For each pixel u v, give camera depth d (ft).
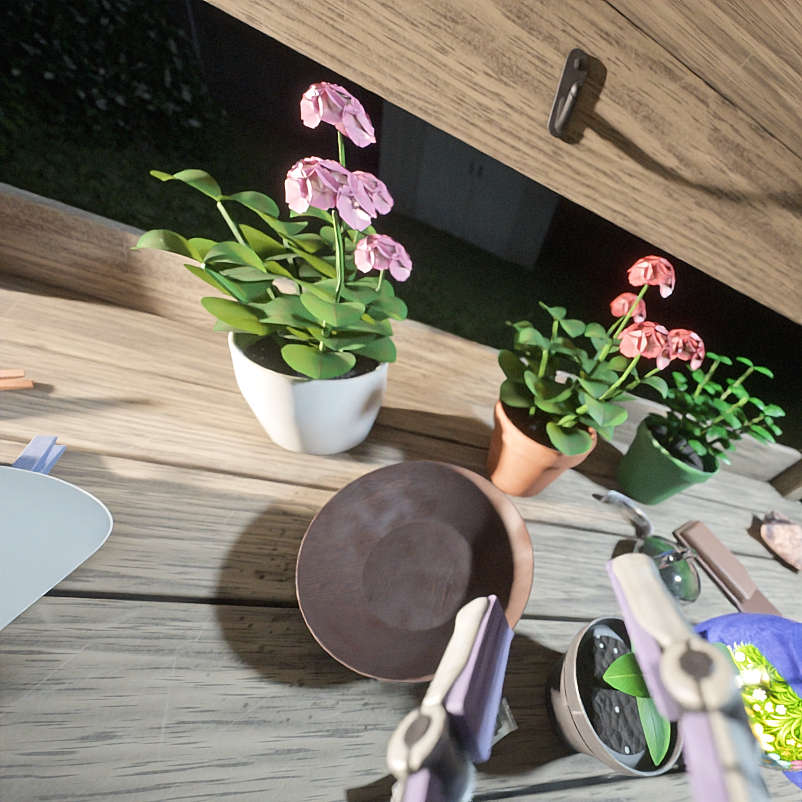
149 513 0.743
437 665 0.650
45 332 0.970
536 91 0.869
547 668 0.834
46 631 0.561
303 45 0.786
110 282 1.118
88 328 1.039
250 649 0.644
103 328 1.062
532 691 0.783
